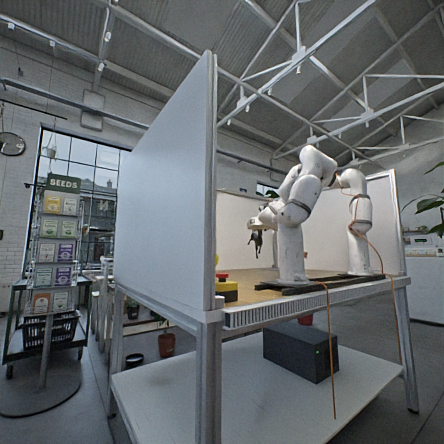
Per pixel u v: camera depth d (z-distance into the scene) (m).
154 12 3.934
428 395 1.483
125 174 1.346
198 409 0.537
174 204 0.717
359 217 1.172
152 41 4.310
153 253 0.834
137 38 4.230
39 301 1.435
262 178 7.365
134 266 1.023
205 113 0.604
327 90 6.092
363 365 1.405
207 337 0.539
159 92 5.066
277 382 1.215
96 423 1.228
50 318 1.531
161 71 4.849
